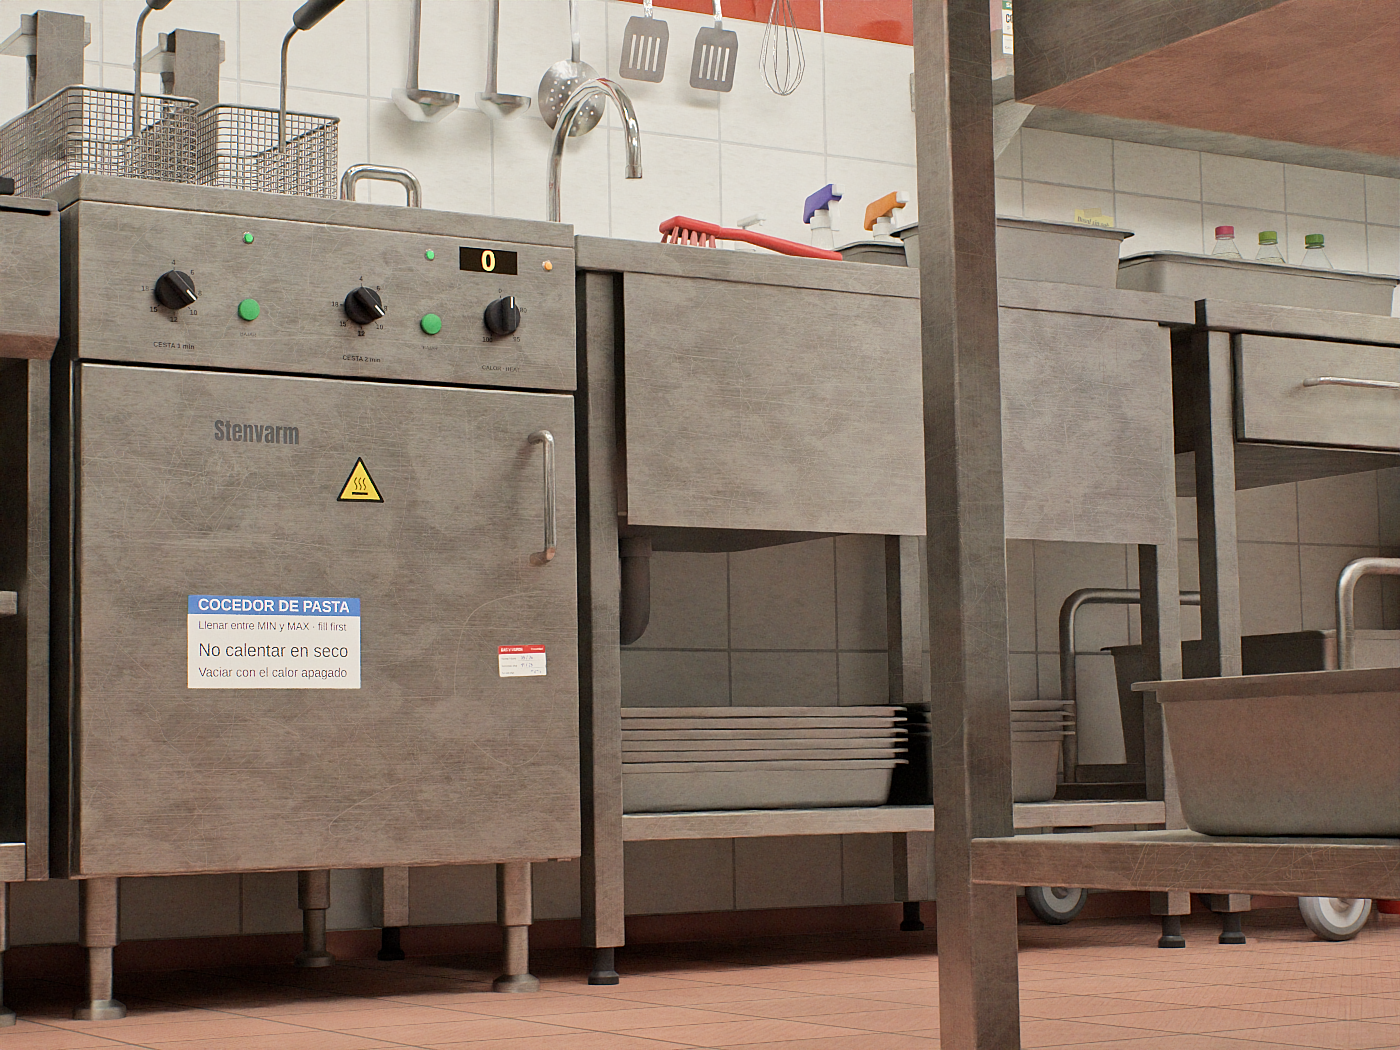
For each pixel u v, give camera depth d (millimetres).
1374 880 1453
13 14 3606
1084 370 3599
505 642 3048
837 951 3692
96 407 2821
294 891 3706
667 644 4053
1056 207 4526
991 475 1801
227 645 2873
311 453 2944
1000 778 1783
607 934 3169
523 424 3085
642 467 3226
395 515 2990
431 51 3931
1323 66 1742
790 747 3533
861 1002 2857
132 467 2836
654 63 4132
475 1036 2559
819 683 4191
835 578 4224
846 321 3402
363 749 2946
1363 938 3755
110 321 2837
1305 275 4042
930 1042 2417
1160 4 1692
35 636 2796
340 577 2949
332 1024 2717
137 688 2817
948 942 1780
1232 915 3691
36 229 2804
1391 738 1557
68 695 2812
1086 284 3711
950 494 1793
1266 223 4776
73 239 2843
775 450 3328
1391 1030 2447
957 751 1778
